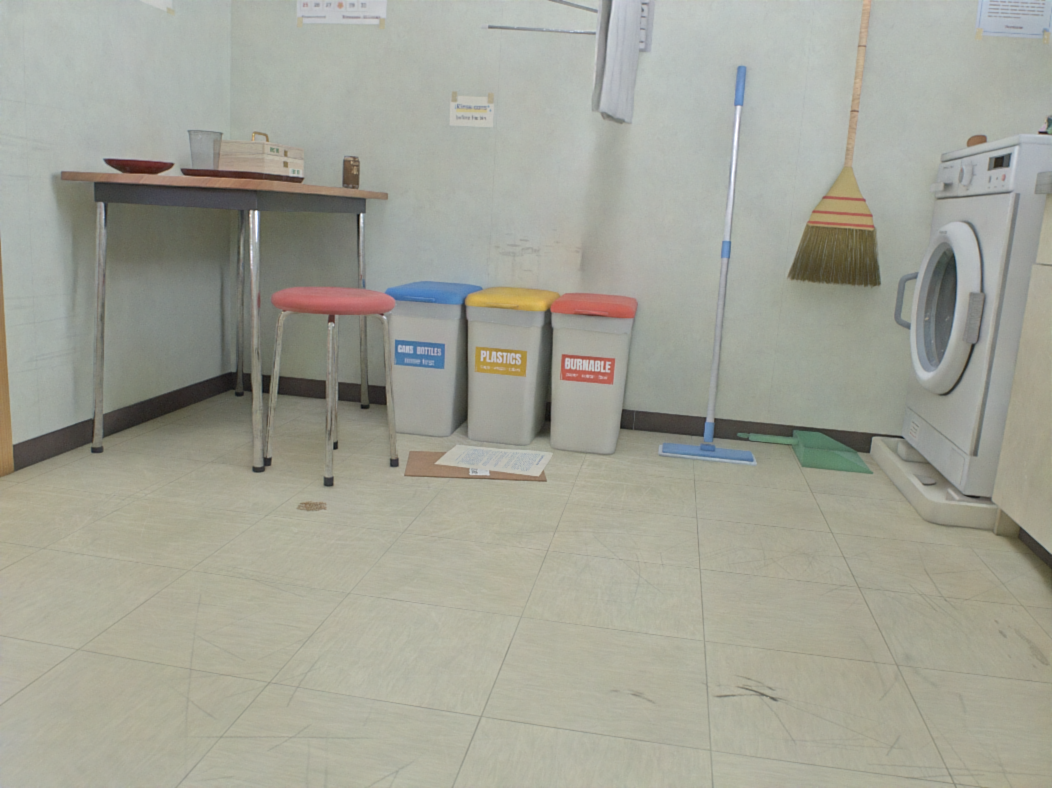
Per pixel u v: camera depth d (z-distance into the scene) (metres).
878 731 1.154
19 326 1.964
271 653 1.263
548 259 2.717
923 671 1.323
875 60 2.447
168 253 2.536
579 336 2.385
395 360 2.493
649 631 1.409
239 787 0.966
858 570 1.716
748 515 2.011
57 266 2.071
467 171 2.708
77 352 2.175
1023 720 1.196
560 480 2.192
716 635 1.408
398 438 2.492
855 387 2.632
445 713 1.141
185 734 1.055
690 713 1.176
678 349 2.702
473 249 2.752
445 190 2.731
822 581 1.652
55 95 2.002
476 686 1.212
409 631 1.359
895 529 1.972
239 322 2.828
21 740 1.016
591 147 2.630
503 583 1.559
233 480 2.029
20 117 1.900
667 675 1.273
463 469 2.219
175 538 1.663
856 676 1.299
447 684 1.212
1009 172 1.886
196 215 2.666
